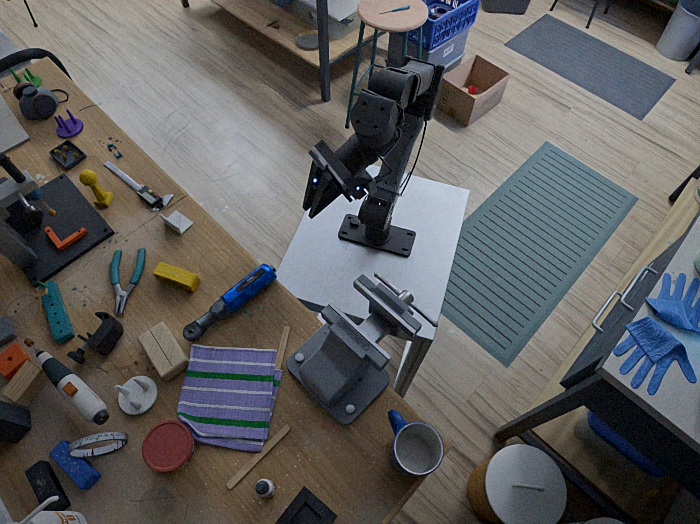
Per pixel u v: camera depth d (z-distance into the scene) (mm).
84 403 724
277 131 2400
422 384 1710
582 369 1037
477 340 1802
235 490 720
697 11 2708
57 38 2848
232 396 794
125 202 1022
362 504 713
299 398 800
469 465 1562
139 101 2520
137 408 773
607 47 2854
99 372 817
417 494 1513
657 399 822
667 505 1325
